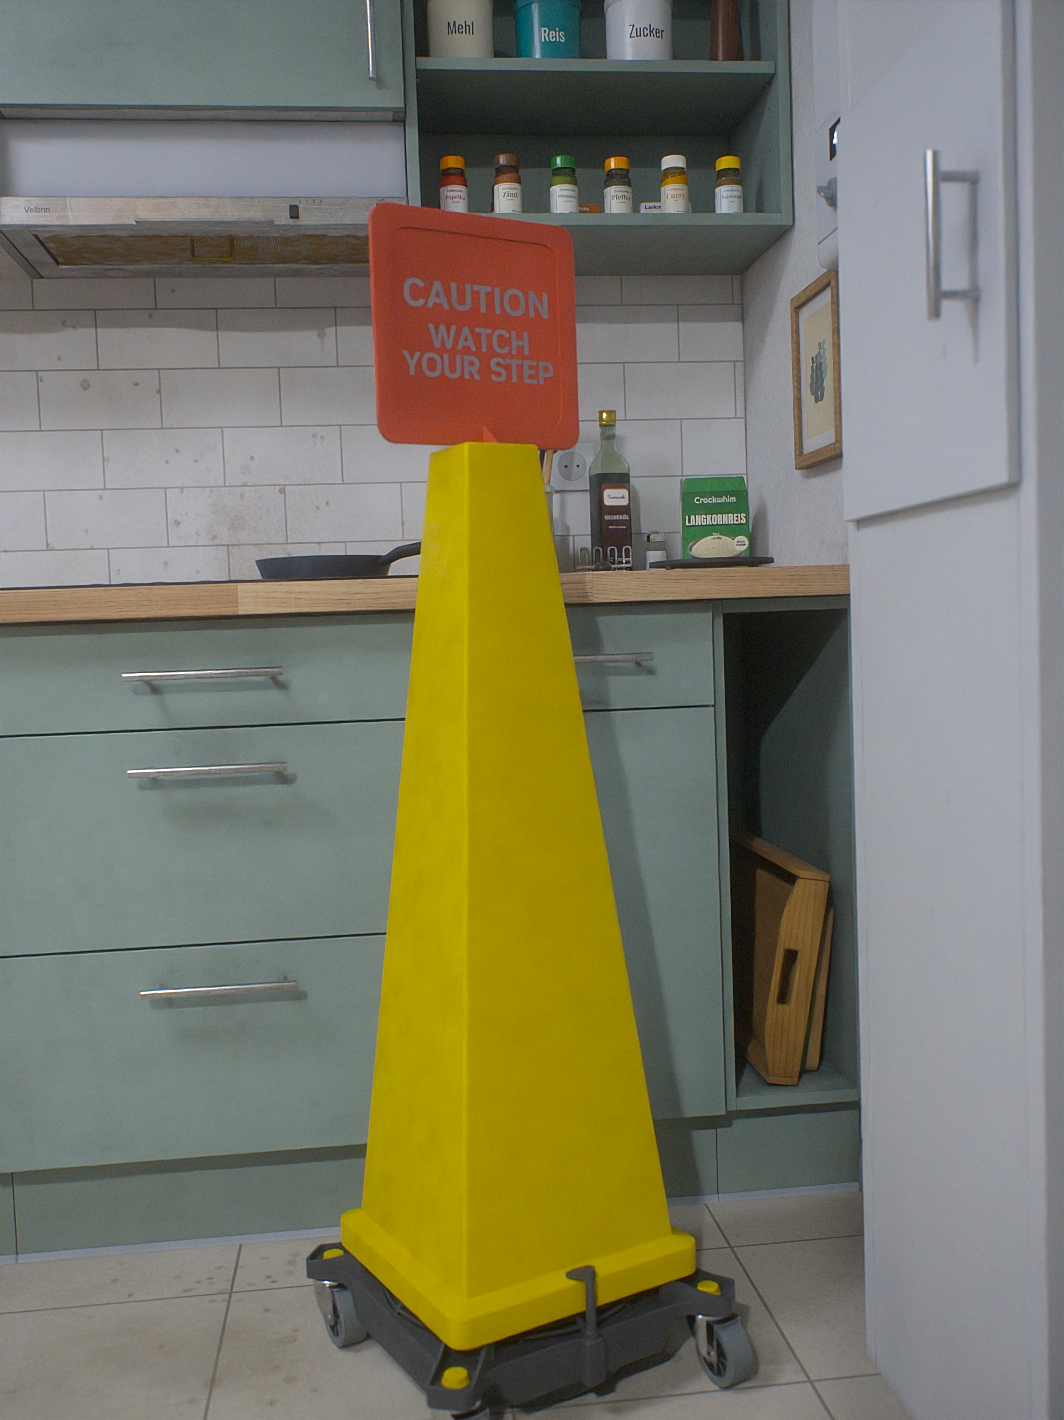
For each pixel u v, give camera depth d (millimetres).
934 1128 1324
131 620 1779
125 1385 1538
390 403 1454
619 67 2075
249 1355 1592
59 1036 1778
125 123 2002
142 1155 1800
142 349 2295
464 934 1419
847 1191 1987
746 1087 1955
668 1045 1877
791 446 2180
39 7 1932
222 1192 1881
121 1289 1766
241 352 2314
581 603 1825
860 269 1385
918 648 1313
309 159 2037
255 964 1803
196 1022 1799
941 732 1268
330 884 1809
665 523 2418
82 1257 1861
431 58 2041
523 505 1486
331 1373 1547
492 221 1509
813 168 2021
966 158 1138
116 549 2308
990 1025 1192
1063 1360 1117
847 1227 1870
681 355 2404
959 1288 1282
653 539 2295
